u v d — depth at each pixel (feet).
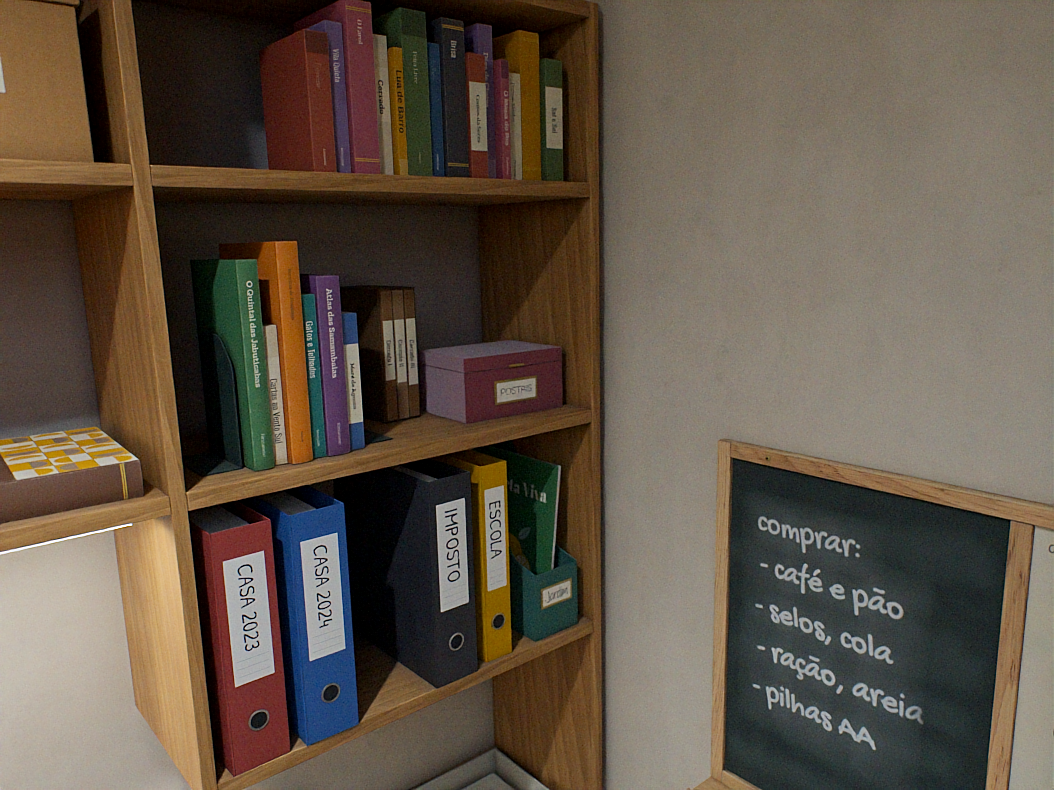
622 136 4.072
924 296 3.053
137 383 3.095
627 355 4.260
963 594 3.074
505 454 4.756
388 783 5.024
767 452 3.620
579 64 4.048
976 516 2.996
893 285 3.136
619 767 4.782
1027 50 2.688
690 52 3.693
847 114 3.179
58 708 3.747
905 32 2.972
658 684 4.433
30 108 2.598
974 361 2.950
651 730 4.528
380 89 3.462
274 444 3.335
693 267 3.851
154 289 2.851
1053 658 2.867
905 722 3.329
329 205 4.236
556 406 4.389
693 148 3.755
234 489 3.134
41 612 3.647
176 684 3.291
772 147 3.446
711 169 3.696
